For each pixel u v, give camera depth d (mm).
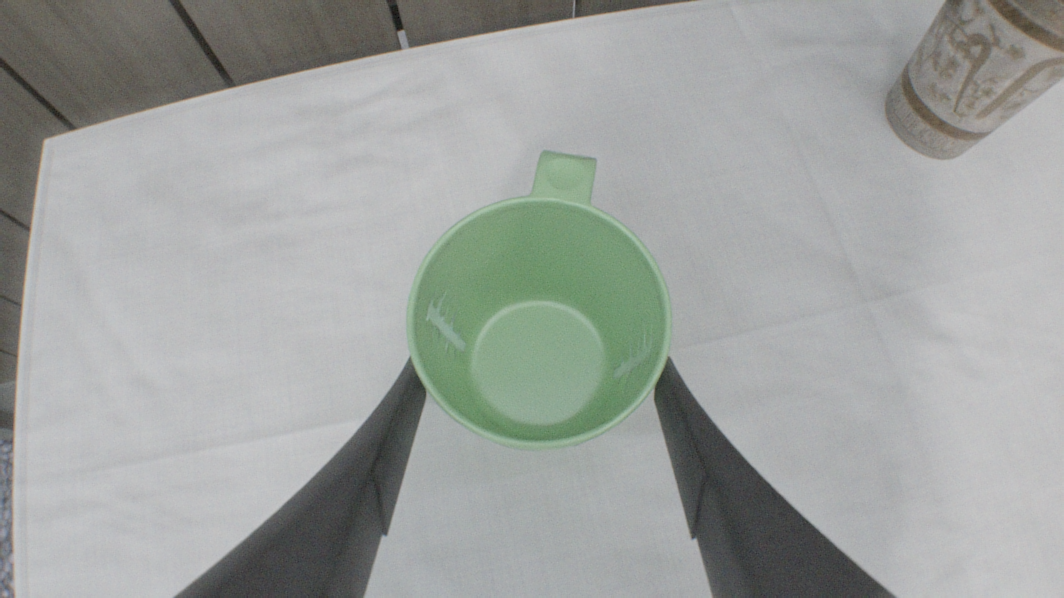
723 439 153
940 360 269
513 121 320
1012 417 257
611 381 257
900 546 239
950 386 264
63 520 248
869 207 299
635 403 184
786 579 108
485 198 303
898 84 305
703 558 141
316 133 320
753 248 291
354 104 327
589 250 233
